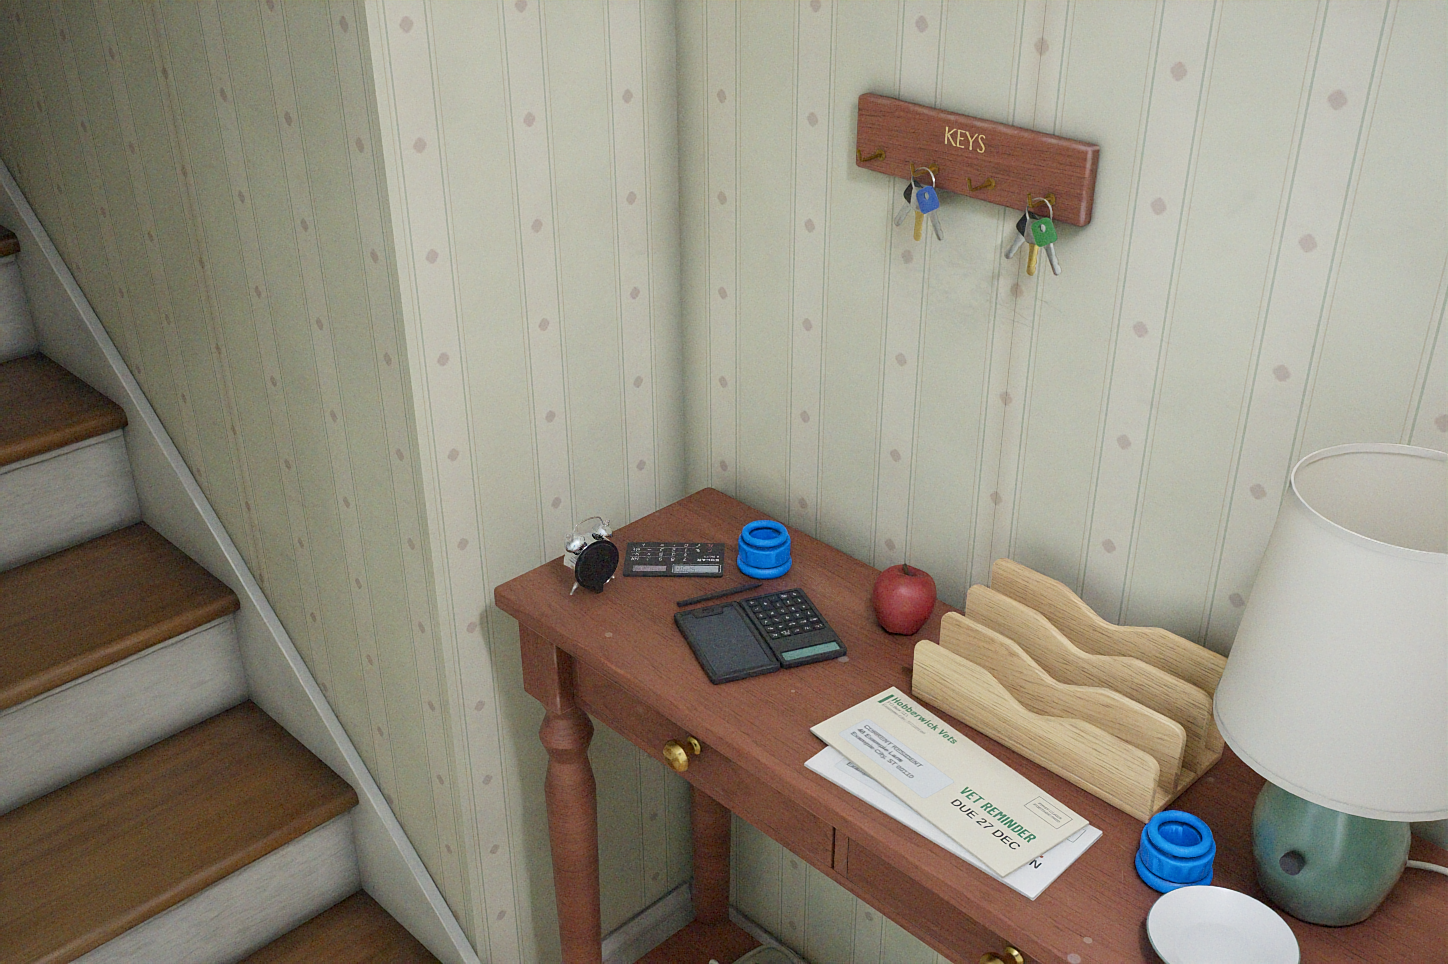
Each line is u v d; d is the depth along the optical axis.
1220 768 1.321
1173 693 1.285
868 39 1.391
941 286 1.431
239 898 1.897
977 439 1.466
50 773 1.928
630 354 1.695
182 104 1.640
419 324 1.472
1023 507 1.454
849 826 1.268
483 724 1.737
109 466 2.107
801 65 1.463
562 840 1.721
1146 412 1.312
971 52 1.314
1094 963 1.124
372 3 1.316
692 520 1.707
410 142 1.392
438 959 1.932
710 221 1.638
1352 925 1.158
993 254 1.373
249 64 1.500
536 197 1.520
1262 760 1.067
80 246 2.014
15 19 1.895
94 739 1.956
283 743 2.020
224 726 2.053
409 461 1.551
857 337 1.536
